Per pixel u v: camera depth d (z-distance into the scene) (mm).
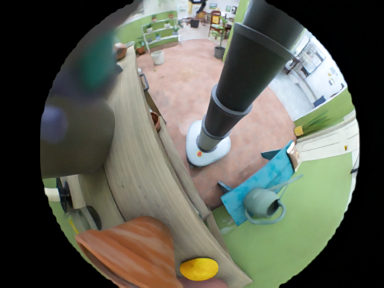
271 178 561
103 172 122
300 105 1416
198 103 1132
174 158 765
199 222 122
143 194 122
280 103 1296
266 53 67
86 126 68
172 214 120
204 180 955
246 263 186
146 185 126
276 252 153
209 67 1318
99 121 94
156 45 1478
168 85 1173
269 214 354
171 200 124
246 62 99
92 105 75
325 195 163
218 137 416
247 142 1072
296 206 311
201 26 2279
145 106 158
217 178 968
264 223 286
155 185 127
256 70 102
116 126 140
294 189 442
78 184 102
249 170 1006
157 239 69
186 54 1397
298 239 127
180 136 1031
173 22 949
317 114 684
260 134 1111
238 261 219
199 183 946
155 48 1467
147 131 142
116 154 130
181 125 1058
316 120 691
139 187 124
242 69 114
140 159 133
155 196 123
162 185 128
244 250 274
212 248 108
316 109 669
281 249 150
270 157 907
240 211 506
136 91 158
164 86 1166
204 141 540
